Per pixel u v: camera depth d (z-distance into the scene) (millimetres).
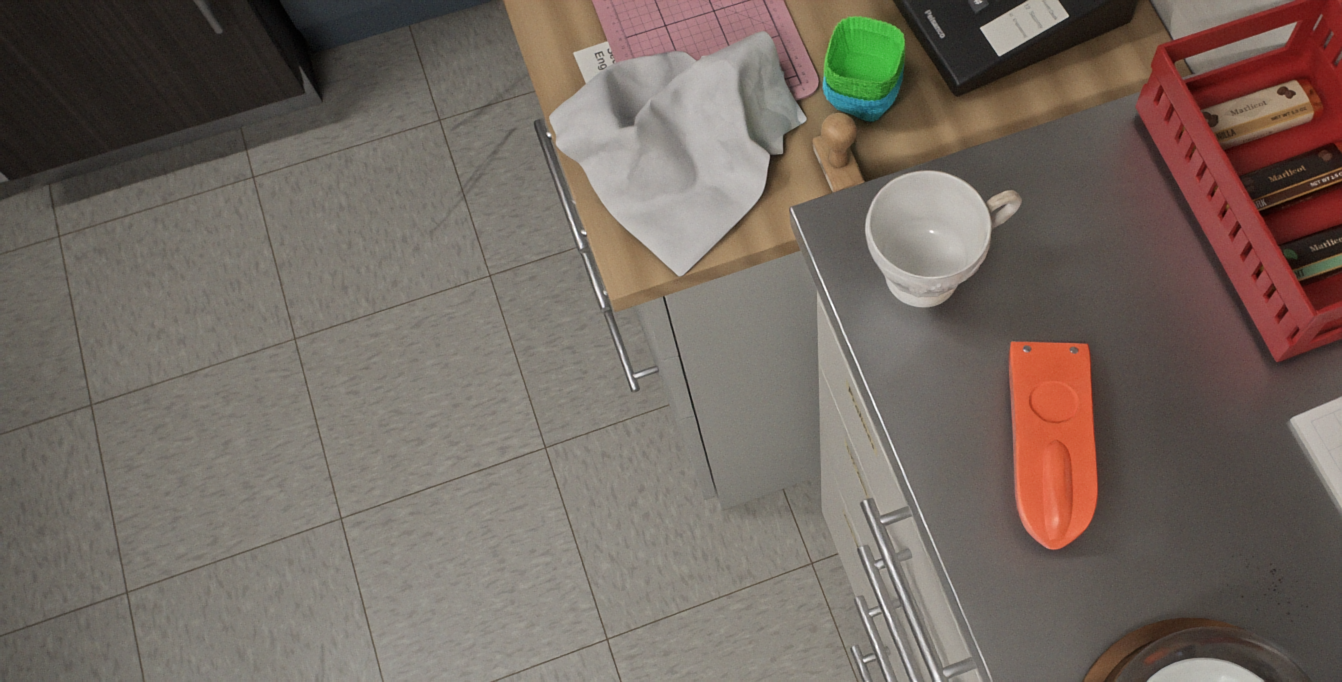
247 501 1839
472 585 1798
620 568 1808
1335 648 868
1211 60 1195
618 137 1120
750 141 1145
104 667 1752
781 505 1844
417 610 1784
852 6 1255
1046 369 909
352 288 1964
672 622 1781
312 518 1831
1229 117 986
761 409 1550
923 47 1228
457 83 2101
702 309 1260
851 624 1782
